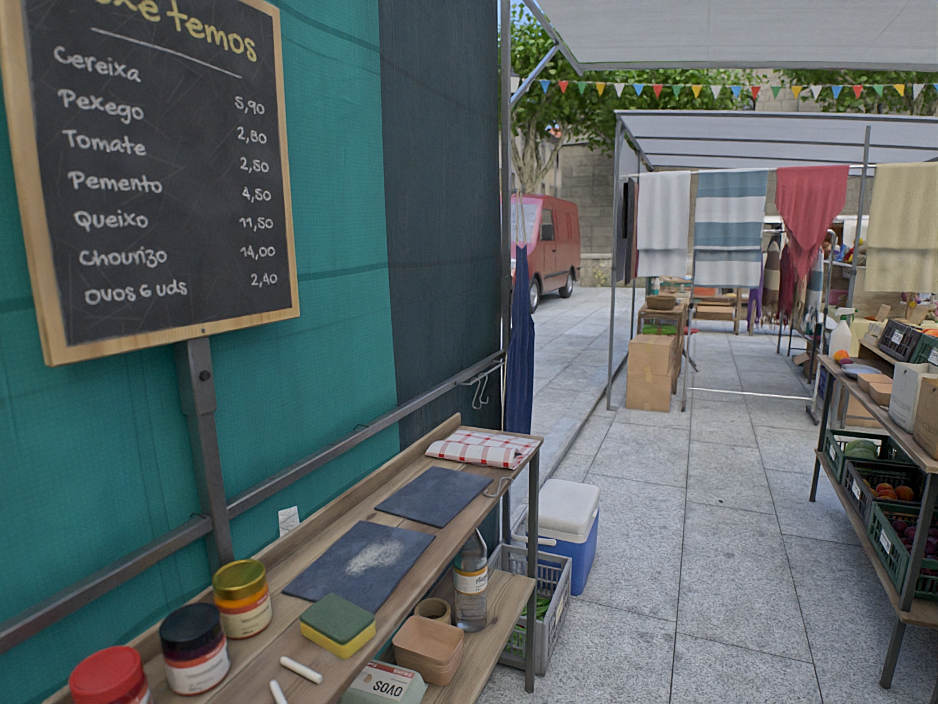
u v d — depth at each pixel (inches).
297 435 41.05
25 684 23.72
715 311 308.85
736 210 147.73
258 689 25.01
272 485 36.39
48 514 24.44
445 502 43.44
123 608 28.35
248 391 35.63
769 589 82.67
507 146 74.66
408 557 35.77
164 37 25.68
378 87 47.17
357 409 48.33
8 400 22.74
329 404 44.52
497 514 86.90
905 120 127.15
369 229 47.79
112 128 23.78
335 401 45.25
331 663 26.74
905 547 66.65
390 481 48.02
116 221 24.39
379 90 47.36
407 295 56.35
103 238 23.89
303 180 39.70
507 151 74.81
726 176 146.81
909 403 62.47
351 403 47.41
